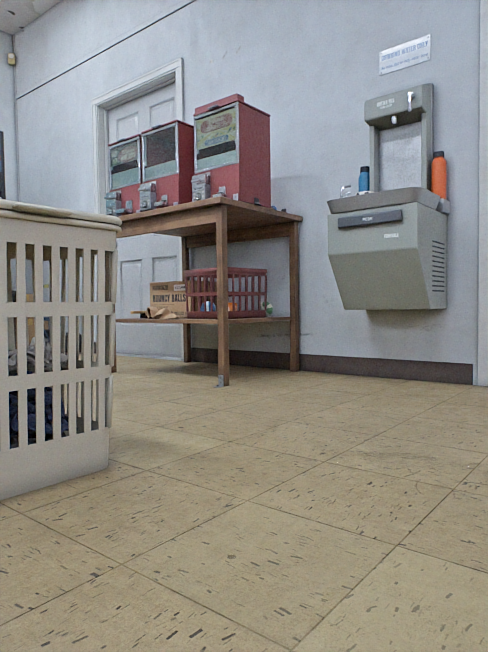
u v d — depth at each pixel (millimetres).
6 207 969
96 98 4026
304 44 2820
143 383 2518
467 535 823
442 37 2351
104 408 1176
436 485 1052
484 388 2232
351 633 582
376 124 2470
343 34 2667
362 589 672
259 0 3001
